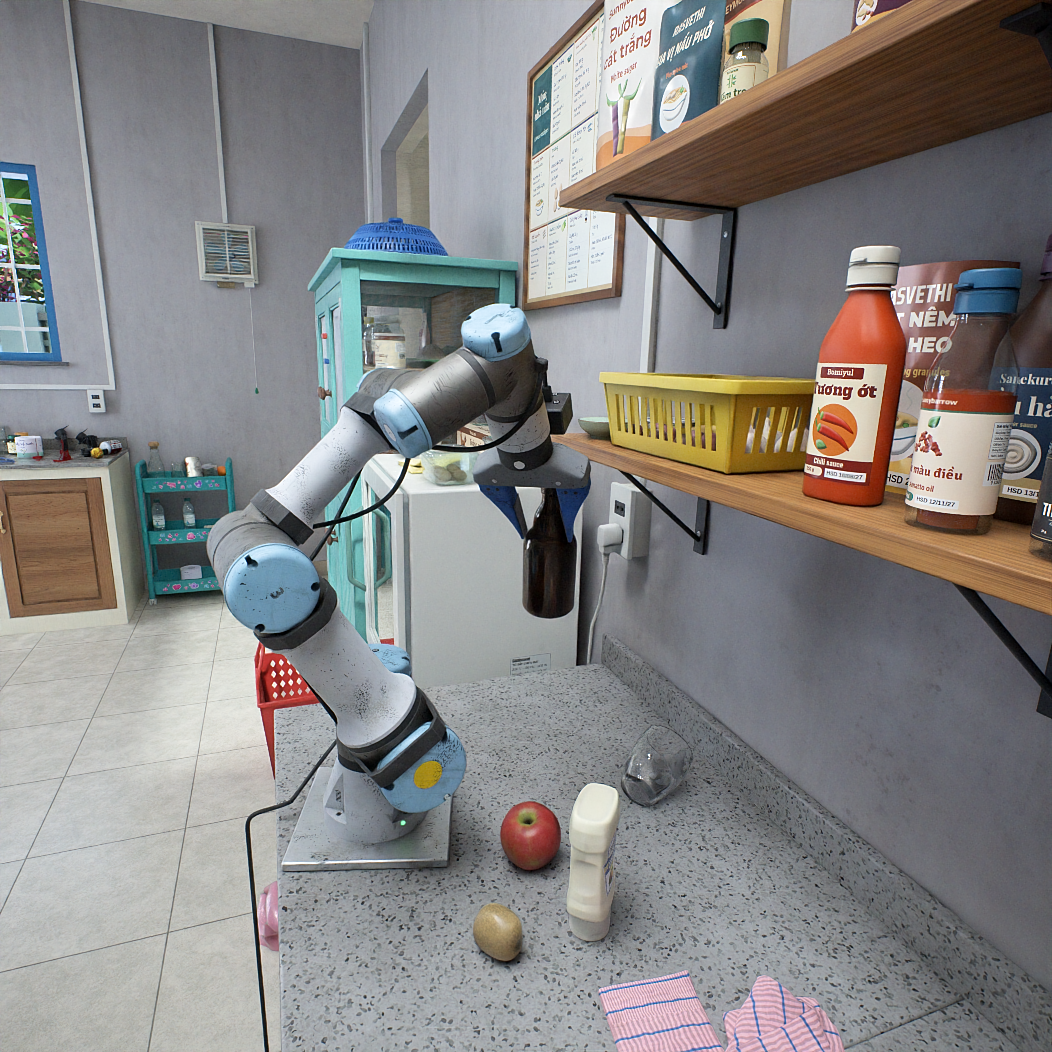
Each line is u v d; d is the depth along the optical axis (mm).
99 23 3326
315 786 893
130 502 3768
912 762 688
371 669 647
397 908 715
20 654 3134
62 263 3500
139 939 1641
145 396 3771
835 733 783
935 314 542
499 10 1661
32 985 1517
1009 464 479
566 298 1367
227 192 3677
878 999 626
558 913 714
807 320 783
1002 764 601
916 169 643
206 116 3564
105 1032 1417
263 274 3830
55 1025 1429
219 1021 1446
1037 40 414
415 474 1318
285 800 883
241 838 1989
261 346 3914
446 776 682
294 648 596
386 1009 605
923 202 638
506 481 761
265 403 3993
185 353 3789
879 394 501
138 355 3713
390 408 593
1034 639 568
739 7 720
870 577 722
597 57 1200
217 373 3868
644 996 618
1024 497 472
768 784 868
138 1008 1470
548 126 1416
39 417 3623
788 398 648
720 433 651
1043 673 533
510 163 1656
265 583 556
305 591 574
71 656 3127
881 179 679
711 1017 605
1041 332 457
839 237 733
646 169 715
